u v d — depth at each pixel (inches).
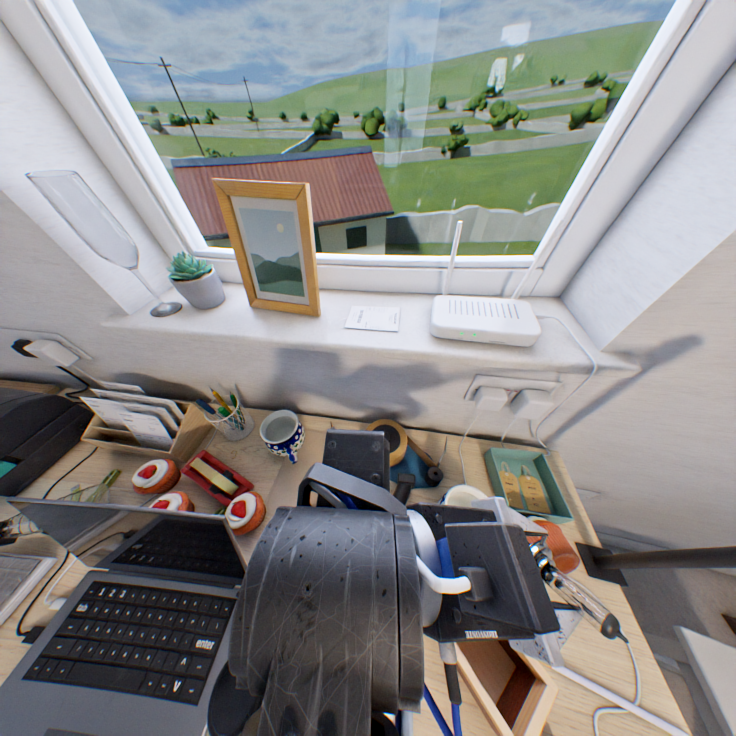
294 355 20.75
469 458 23.28
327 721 3.13
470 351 15.94
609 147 13.88
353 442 7.12
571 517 18.59
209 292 19.82
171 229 21.12
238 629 3.65
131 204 20.23
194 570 17.08
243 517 18.59
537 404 17.56
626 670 15.36
